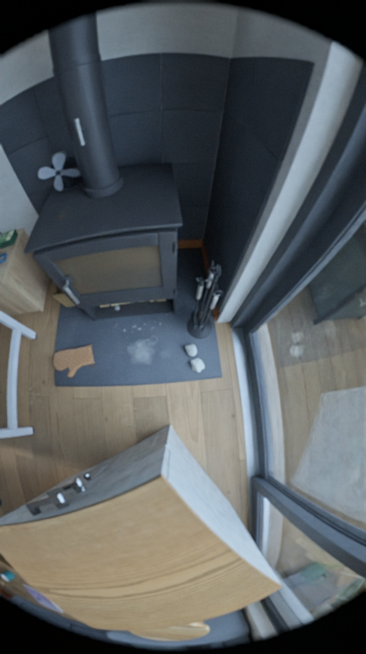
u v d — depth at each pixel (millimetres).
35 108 318
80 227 547
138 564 218
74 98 233
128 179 639
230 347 1204
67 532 237
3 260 827
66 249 575
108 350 1169
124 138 620
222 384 1130
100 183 550
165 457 449
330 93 104
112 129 561
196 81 372
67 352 1128
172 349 1181
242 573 201
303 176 332
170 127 596
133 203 582
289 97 183
